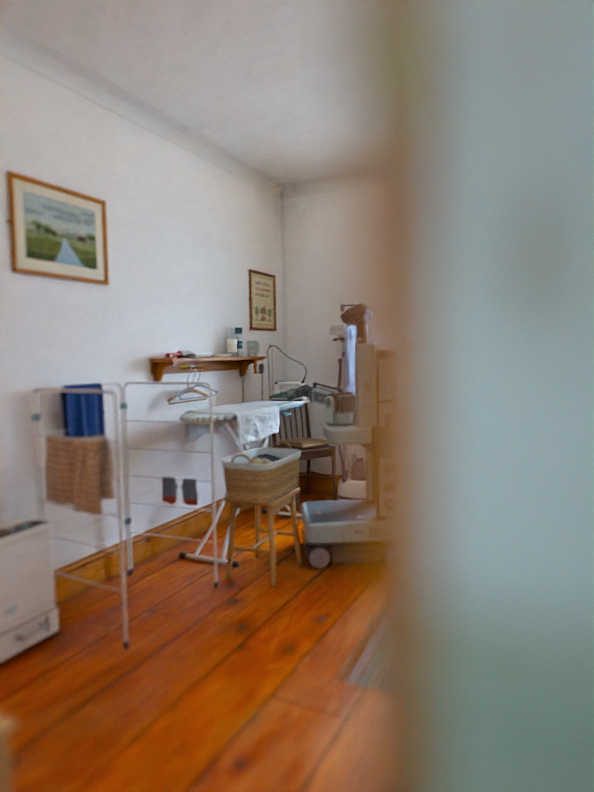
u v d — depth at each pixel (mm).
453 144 88
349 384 4075
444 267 200
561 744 174
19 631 2211
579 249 181
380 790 225
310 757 1640
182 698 1933
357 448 4582
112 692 1975
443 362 202
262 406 3523
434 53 87
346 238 4502
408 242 205
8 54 2435
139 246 3191
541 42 77
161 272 3365
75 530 2805
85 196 2813
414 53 198
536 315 188
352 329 4132
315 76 2835
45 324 2629
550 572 191
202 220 3730
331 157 4013
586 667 164
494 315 193
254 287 4338
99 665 2150
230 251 4039
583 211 179
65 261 2720
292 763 1617
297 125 3440
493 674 174
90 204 2856
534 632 183
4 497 2450
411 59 198
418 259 204
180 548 3441
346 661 2146
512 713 180
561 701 167
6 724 1114
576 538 187
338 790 1514
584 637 180
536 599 194
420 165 201
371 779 226
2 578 2141
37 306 2588
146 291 3249
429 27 88
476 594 203
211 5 2245
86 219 2833
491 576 200
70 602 2708
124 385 2972
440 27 84
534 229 186
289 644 2280
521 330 190
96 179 2898
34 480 2586
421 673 214
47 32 2411
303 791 1513
